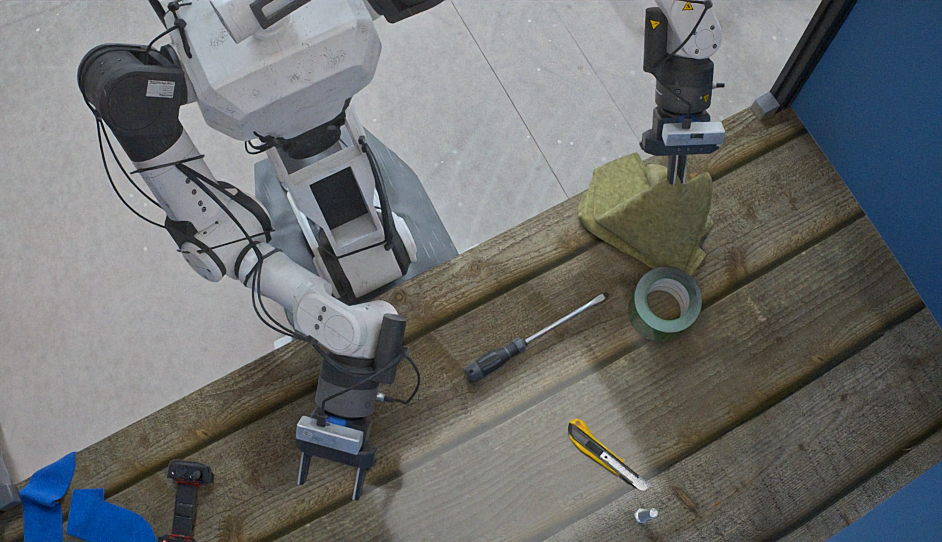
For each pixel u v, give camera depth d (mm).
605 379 1536
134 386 2271
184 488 1470
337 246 1645
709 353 1546
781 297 1576
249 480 1490
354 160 1557
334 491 1483
